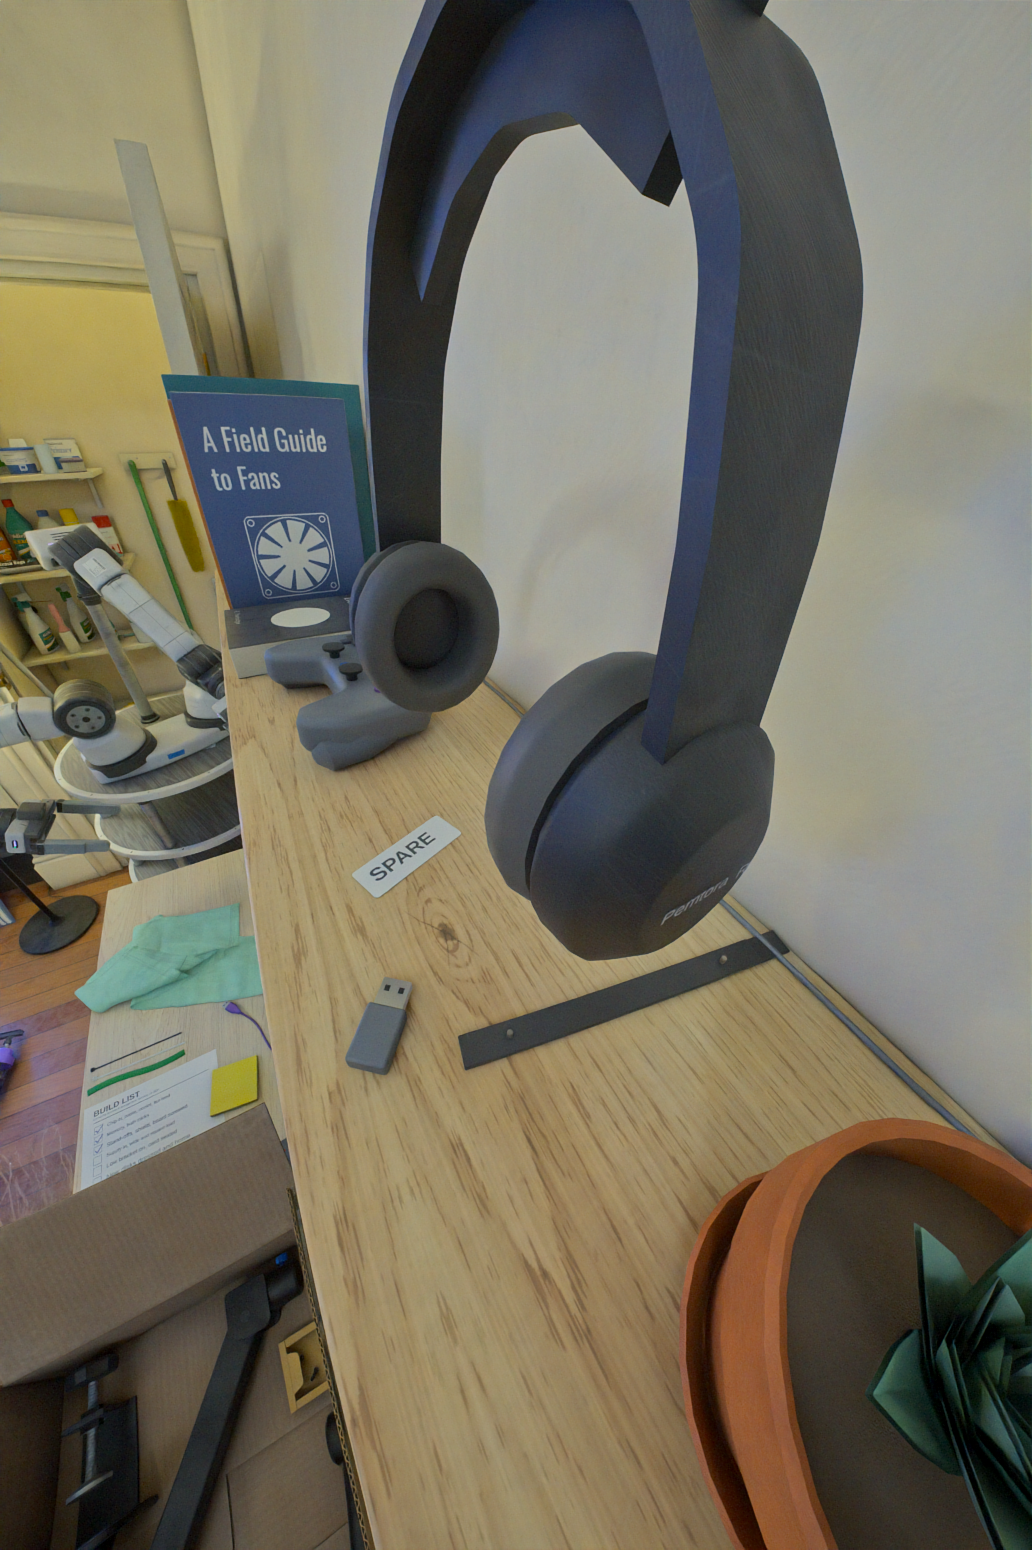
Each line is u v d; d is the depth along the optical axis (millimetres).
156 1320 487
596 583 253
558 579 283
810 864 184
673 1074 158
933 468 116
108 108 880
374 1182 130
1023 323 92
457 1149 138
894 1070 158
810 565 69
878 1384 55
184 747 1208
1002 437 102
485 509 337
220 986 877
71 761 1182
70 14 780
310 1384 473
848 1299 77
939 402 111
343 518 471
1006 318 94
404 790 278
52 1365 414
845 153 108
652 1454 88
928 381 111
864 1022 174
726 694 74
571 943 91
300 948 191
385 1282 112
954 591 120
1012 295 92
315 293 560
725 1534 78
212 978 888
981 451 106
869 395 124
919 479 120
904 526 126
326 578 495
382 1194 127
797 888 192
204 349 1220
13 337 1453
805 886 189
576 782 80
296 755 301
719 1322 90
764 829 91
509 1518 80
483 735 333
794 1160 92
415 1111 146
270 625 411
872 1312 75
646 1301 110
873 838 159
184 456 388
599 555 245
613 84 55
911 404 116
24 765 1533
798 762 177
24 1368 395
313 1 339
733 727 78
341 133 367
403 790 278
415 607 193
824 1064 161
